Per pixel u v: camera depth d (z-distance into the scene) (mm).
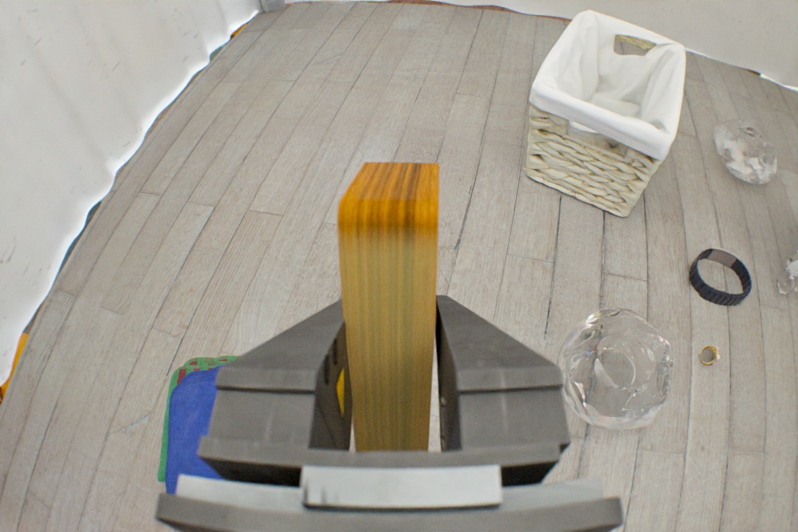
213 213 566
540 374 102
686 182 527
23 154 444
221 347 463
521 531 76
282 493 87
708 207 502
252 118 664
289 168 594
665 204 510
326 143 613
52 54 446
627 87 545
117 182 629
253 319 478
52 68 457
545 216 515
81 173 561
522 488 87
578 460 369
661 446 363
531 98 440
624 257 476
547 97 423
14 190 446
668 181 530
